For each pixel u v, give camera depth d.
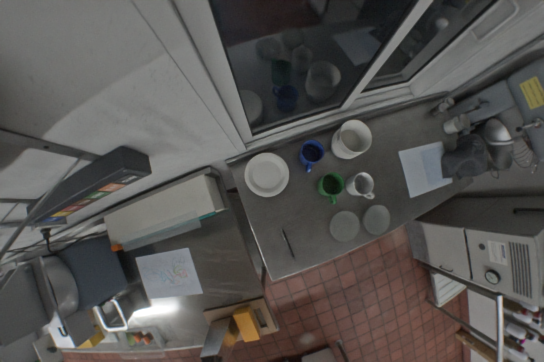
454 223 0.985
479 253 0.770
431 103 0.712
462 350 1.357
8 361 0.376
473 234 0.805
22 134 0.142
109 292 0.554
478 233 0.767
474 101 0.689
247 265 0.698
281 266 0.674
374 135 0.706
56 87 0.126
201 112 0.314
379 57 0.335
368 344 1.449
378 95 0.645
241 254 0.702
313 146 0.677
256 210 0.695
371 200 0.685
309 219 0.686
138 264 0.708
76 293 0.430
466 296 1.335
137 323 0.682
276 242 0.683
